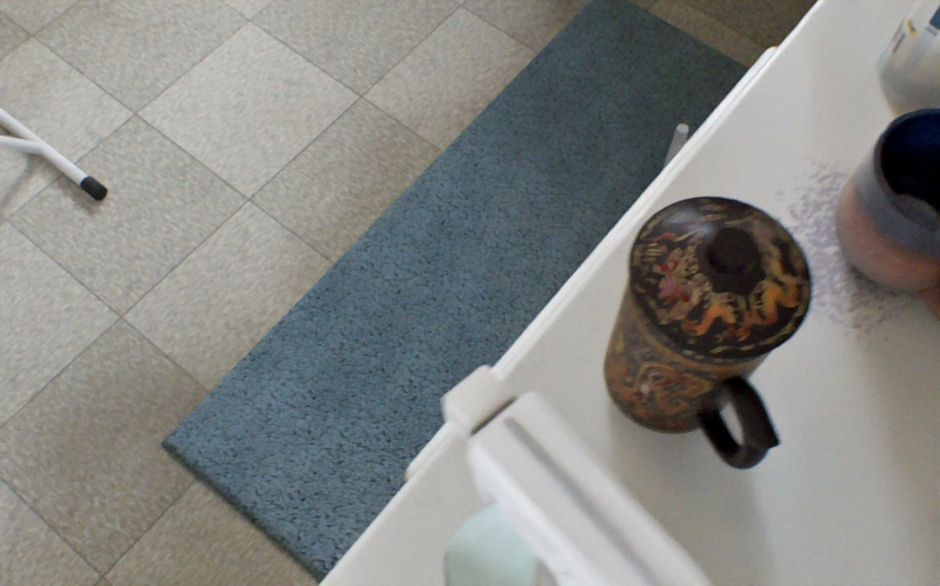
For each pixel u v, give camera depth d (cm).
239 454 144.2
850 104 62.8
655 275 41.9
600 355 54.2
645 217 58.5
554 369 53.8
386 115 174.7
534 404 24.2
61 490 141.8
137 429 146.3
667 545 22.9
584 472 23.5
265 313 155.8
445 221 163.7
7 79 177.3
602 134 172.8
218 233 162.6
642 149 171.3
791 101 62.8
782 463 51.4
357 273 158.8
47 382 149.7
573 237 162.6
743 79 81.3
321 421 146.8
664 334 41.1
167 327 154.4
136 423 146.8
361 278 158.4
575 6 187.7
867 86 63.5
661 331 41.2
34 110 174.1
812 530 49.8
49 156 166.6
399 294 157.1
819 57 64.6
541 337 54.7
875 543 49.5
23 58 179.7
